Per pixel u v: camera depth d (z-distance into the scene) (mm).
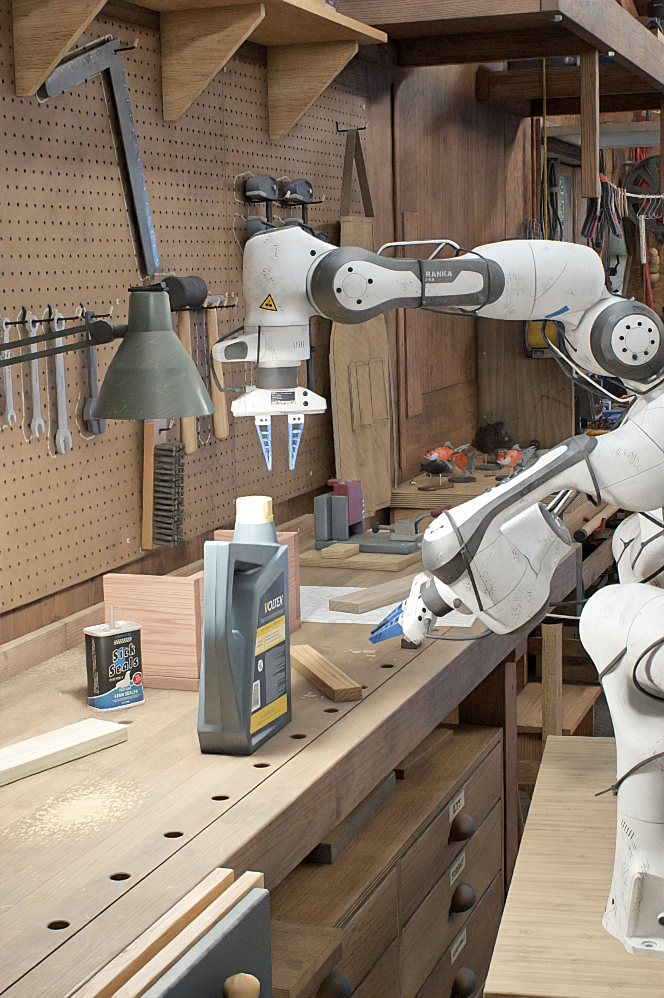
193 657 2179
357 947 2123
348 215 3556
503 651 2633
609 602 1787
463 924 2663
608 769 2366
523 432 4963
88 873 1527
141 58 2707
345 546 3093
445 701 2302
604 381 6513
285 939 1941
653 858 1738
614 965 1701
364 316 2045
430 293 2063
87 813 1698
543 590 1969
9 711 2109
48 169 2424
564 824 2139
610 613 1773
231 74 3068
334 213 3639
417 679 2219
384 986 2242
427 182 4420
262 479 3269
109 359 2627
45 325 2428
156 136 2770
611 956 1724
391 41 3963
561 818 2162
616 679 1767
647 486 1919
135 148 2661
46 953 1347
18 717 2079
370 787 1982
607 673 1776
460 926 2631
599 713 5141
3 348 1829
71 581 2525
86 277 2546
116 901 1462
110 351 2630
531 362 4922
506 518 1933
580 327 2182
